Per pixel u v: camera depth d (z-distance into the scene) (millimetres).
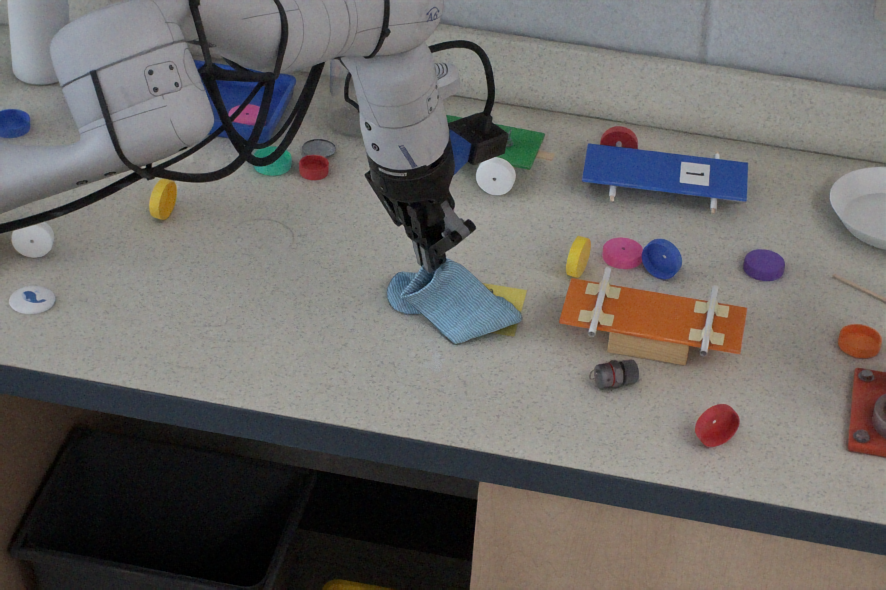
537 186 2213
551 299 2055
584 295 2006
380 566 2774
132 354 1952
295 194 2178
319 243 2110
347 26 1623
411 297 1975
